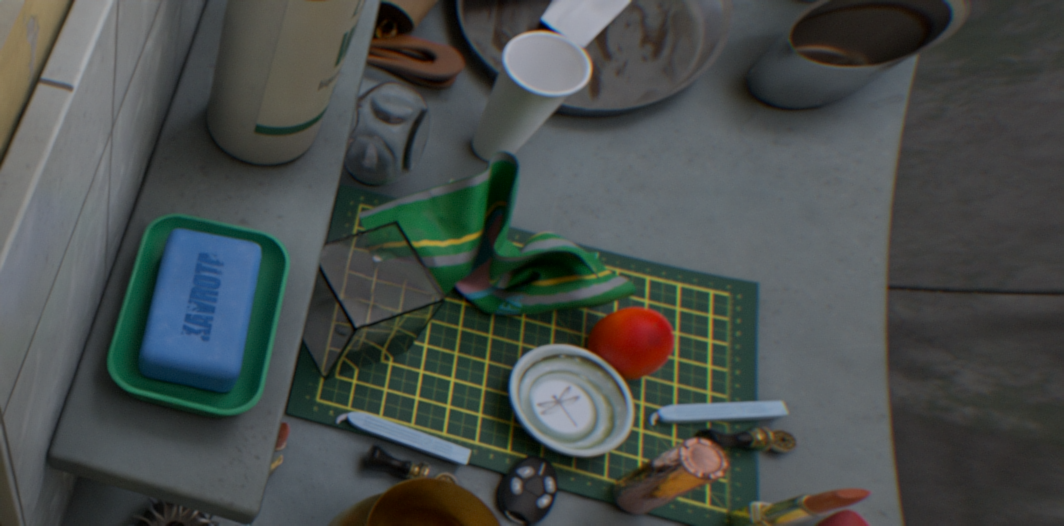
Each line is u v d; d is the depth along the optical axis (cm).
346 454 62.2
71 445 42.6
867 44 76.4
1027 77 173.1
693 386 64.3
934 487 141.9
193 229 46.1
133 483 42.3
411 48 76.7
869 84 75.9
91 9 28.6
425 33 79.9
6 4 24.5
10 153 26.1
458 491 49.2
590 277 63.8
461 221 62.8
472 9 81.1
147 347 41.1
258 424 43.1
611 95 76.6
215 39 54.1
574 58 66.3
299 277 46.8
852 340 66.2
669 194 72.2
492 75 76.8
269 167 49.9
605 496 60.6
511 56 67.6
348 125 51.3
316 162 50.1
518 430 62.7
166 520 57.7
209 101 49.7
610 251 69.8
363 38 54.3
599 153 74.0
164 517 57.7
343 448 62.4
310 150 50.4
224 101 47.1
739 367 64.9
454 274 63.8
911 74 76.2
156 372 42.0
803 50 77.7
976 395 148.3
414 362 65.0
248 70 44.0
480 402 63.6
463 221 62.7
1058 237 159.7
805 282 68.4
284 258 44.7
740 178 72.7
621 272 68.5
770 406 62.8
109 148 36.3
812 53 77.6
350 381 64.3
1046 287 156.0
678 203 71.8
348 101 52.0
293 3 39.3
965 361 150.9
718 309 67.1
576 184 72.6
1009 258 158.5
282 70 42.9
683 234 70.5
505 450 62.0
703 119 75.4
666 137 74.7
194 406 41.1
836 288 68.1
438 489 49.6
